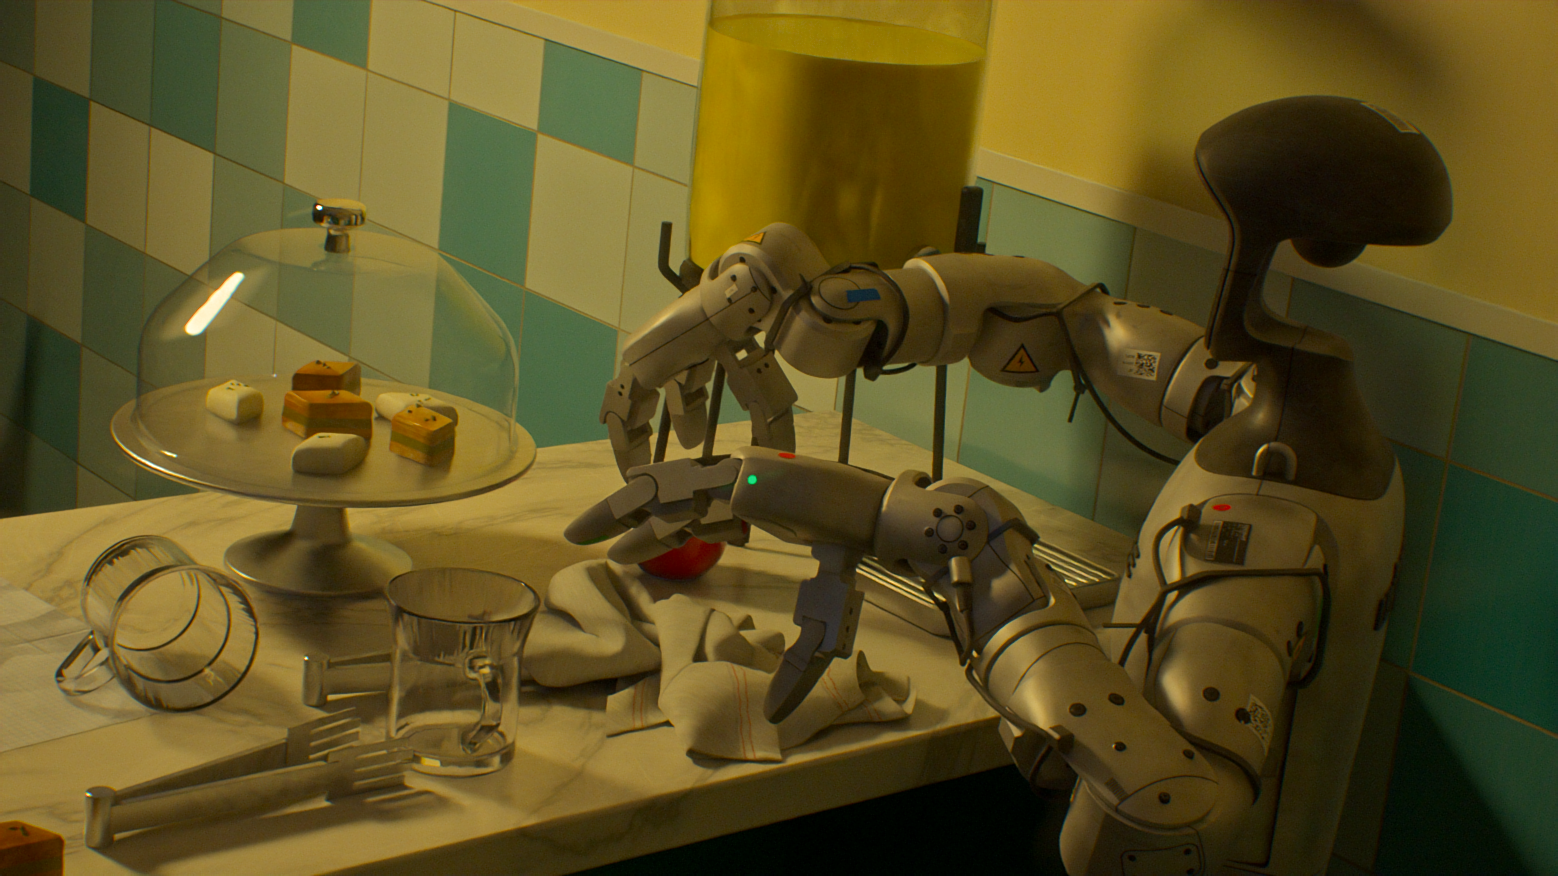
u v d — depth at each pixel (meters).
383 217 2.853
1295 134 1.488
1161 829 1.276
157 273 3.243
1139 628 1.404
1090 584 1.893
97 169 3.332
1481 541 1.851
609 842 1.527
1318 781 1.518
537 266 2.653
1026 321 1.741
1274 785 1.526
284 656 1.680
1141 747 1.299
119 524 1.871
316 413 1.681
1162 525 1.519
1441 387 1.863
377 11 2.820
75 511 1.887
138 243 3.271
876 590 1.860
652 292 2.519
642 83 2.497
